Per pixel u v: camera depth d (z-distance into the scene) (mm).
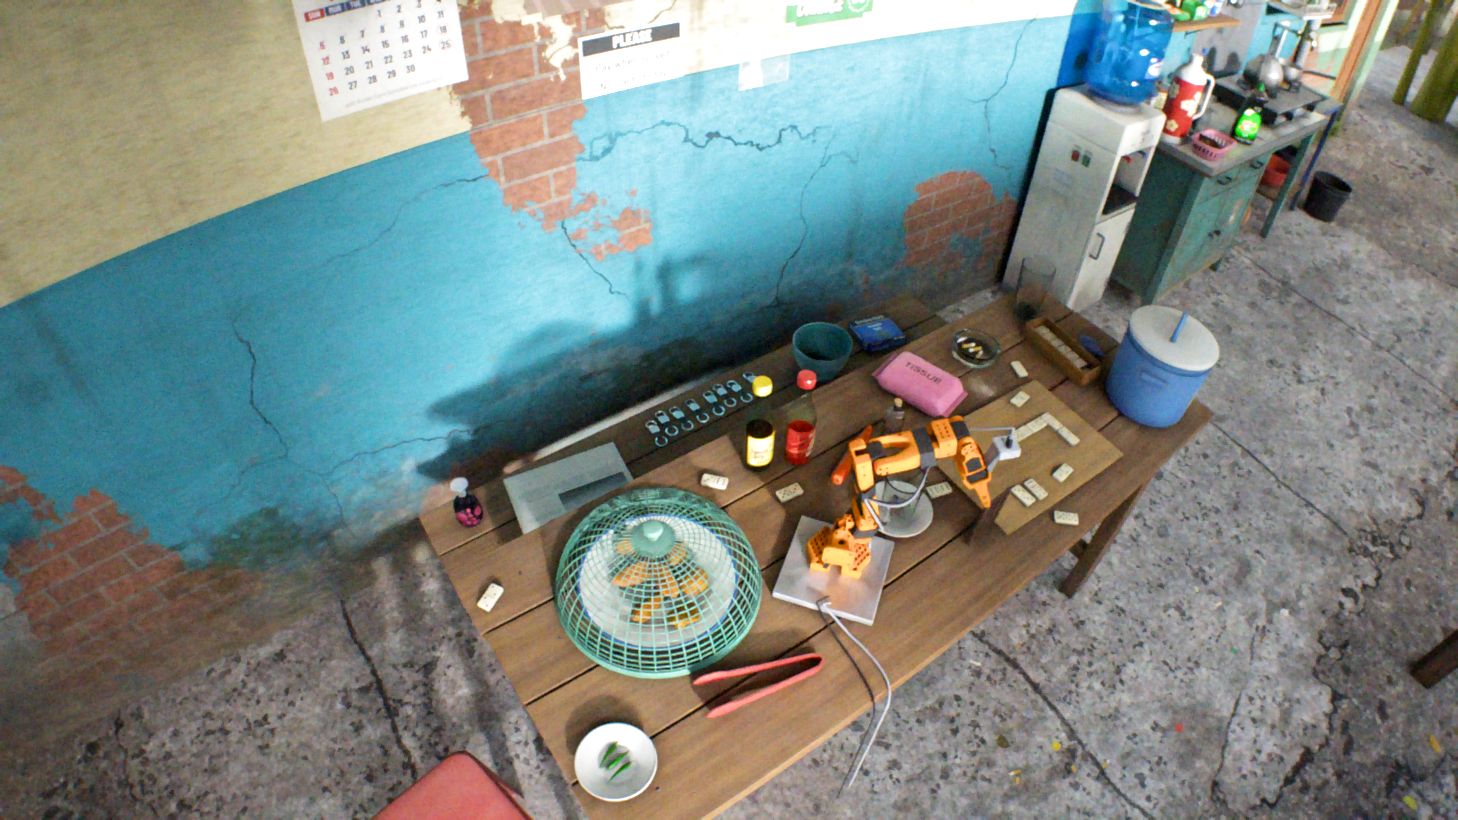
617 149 1709
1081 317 1862
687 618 1119
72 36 883
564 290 1871
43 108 911
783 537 1349
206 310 1308
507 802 1249
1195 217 2802
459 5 1281
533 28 1402
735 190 2013
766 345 2515
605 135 1665
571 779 1022
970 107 2390
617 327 2061
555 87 1517
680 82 1694
